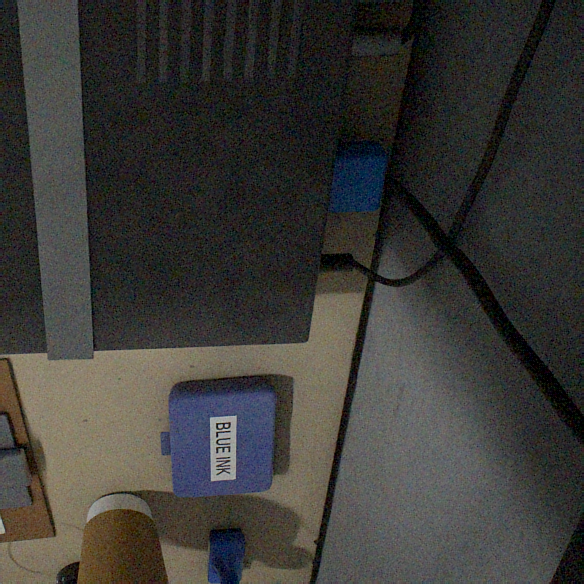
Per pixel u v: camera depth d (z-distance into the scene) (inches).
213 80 13.91
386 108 16.39
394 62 15.85
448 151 15.15
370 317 19.89
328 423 21.37
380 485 19.58
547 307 11.96
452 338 15.25
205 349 19.78
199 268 16.10
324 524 24.82
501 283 13.31
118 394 20.51
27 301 16.40
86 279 16.05
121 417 20.97
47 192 14.92
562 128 11.42
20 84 13.82
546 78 11.78
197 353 19.85
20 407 20.53
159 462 21.97
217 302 16.60
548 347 11.97
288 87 14.03
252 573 24.90
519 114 12.56
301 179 15.06
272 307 16.72
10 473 21.15
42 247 15.59
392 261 18.25
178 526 23.51
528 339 12.53
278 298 16.60
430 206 16.06
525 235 12.51
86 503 22.80
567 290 11.43
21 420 20.73
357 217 17.82
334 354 20.03
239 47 13.60
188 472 21.23
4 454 20.89
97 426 21.12
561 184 11.49
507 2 12.81
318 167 14.93
